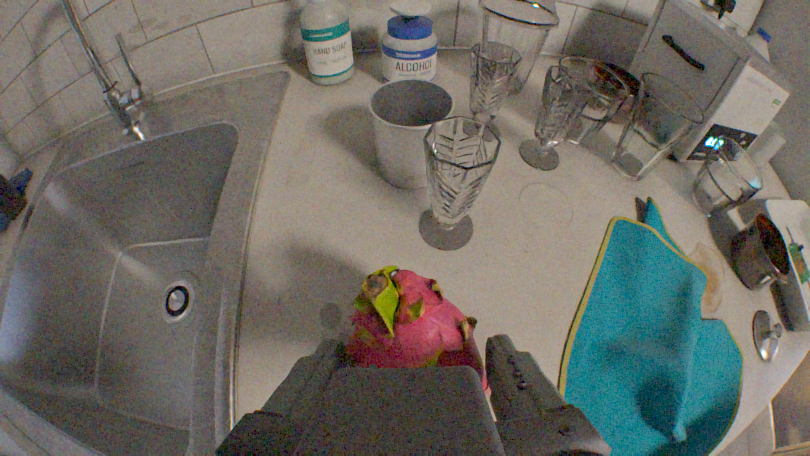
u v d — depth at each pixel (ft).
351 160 0.998
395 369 0.200
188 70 1.249
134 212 1.417
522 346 0.700
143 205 1.392
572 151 1.074
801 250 0.865
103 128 1.148
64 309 1.000
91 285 1.284
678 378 0.522
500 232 0.871
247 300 0.731
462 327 0.463
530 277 0.799
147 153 1.128
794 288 0.647
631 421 0.575
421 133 0.737
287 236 0.838
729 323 0.702
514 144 1.071
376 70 1.308
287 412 0.275
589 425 0.198
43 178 0.946
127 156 1.100
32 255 0.795
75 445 0.374
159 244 1.681
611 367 0.642
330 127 1.086
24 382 0.505
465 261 0.819
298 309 0.729
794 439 1.851
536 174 0.998
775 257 0.729
